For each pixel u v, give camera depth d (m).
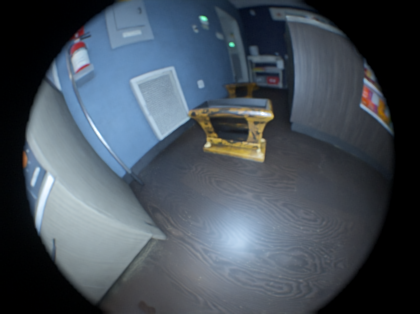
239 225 0.365
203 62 0.877
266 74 2.018
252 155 0.567
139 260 0.281
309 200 0.325
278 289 0.115
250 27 1.012
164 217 0.452
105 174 0.360
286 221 0.312
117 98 0.435
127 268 0.231
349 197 0.195
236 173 0.549
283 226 0.303
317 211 0.273
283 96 1.427
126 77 0.412
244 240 0.316
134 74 0.446
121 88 0.425
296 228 0.273
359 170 0.213
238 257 0.272
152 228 0.350
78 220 0.080
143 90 0.554
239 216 0.392
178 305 0.117
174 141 0.946
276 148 0.602
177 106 0.817
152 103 0.623
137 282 0.180
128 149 0.632
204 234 0.367
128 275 0.199
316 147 0.507
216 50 0.924
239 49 1.455
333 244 0.122
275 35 0.905
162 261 0.289
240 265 0.246
